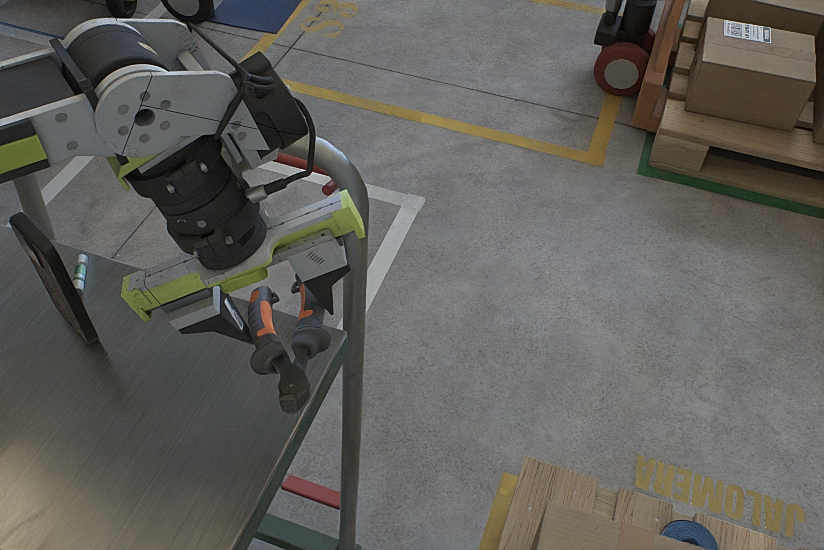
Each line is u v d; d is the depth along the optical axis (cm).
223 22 271.9
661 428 169.6
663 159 223.7
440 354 181.2
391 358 180.1
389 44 266.8
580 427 169.2
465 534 152.7
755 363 181.7
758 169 224.6
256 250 55.5
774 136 215.4
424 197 216.2
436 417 170.0
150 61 44.2
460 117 240.8
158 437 76.1
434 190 218.4
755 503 158.4
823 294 196.4
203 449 75.4
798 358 183.0
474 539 152.1
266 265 55.4
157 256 199.3
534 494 143.2
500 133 235.8
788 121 214.4
